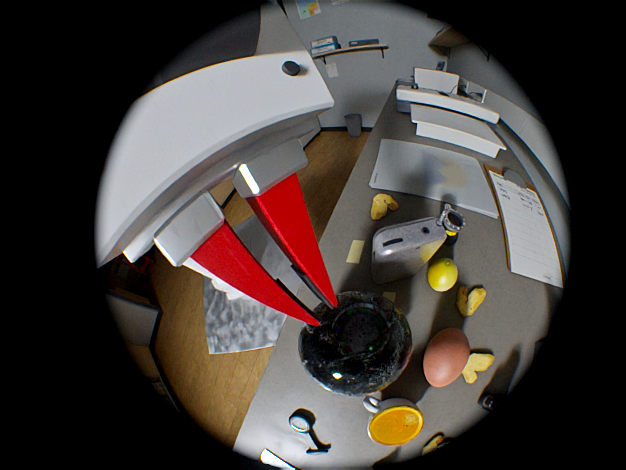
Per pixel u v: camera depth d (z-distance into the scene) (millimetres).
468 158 304
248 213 1708
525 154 232
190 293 1307
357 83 1486
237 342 316
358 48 938
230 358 891
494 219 210
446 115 364
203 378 763
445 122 332
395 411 87
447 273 156
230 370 828
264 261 434
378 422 83
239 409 613
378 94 1540
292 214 55
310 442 89
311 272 67
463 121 334
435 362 106
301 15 663
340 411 122
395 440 63
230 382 762
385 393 128
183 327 1082
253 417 118
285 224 54
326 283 76
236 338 323
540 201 180
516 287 138
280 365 173
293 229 57
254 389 735
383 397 125
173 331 1060
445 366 96
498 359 96
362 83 1465
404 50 862
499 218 207
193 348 943
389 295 202
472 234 211
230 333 332
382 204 275
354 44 976
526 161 234
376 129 443
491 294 153
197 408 544
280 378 160
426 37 611
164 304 1293
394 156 344
